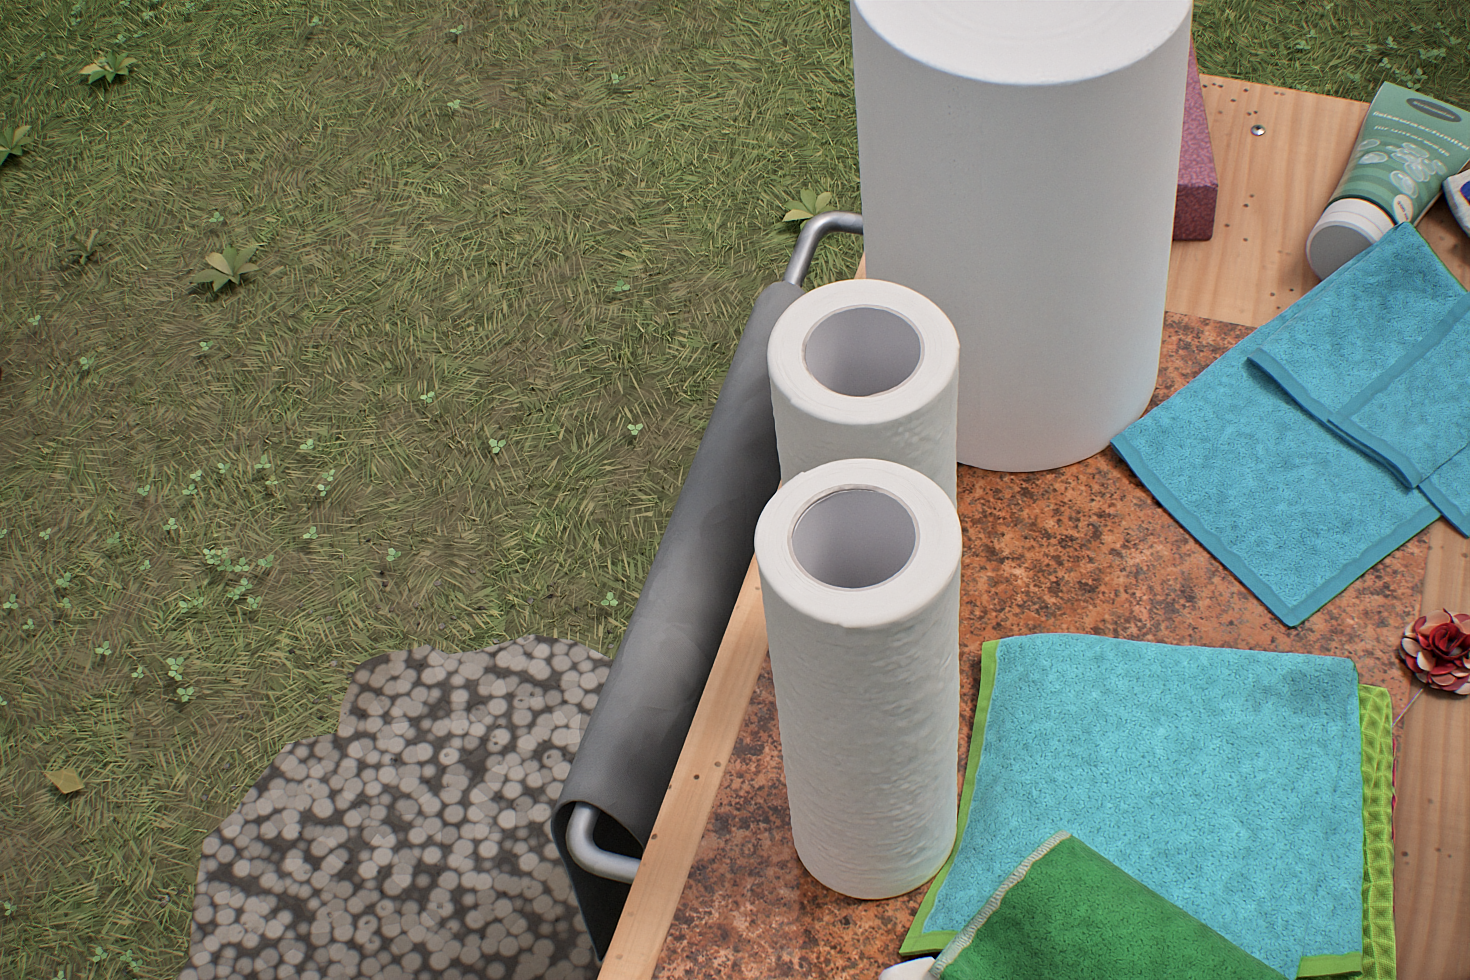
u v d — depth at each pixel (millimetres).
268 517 2081
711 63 2439
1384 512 902
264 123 2454
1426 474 906
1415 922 789
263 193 2377
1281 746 807
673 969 810
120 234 2361
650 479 2065
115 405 2196
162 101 2503
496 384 2160
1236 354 965
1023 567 911
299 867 1830
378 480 2097
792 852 837
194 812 1876
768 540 683
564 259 2262
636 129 2379
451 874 1813
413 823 1848
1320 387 944
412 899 1801
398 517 2065
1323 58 2351
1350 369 949
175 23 2598
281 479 2110
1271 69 2353
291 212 2352
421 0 2569
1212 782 801
